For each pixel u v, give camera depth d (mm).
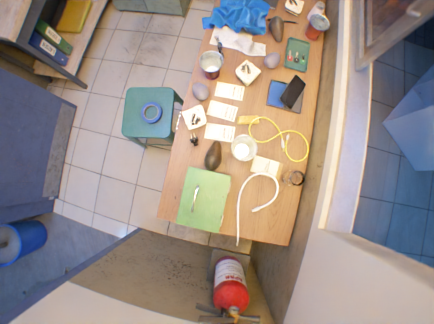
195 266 1140
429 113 1202
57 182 1509
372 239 1568
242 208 845
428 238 1575
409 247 1564
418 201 1608
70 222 1533
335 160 669
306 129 882
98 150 1600
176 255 1229
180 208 757
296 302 620
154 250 1213
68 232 1523
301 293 610
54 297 562
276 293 810
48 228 1520
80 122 1620
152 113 1181
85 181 1573
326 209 653
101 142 1608
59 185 1539
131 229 1544
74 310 539
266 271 1031
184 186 765
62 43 1332
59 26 1445
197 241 1547
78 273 722
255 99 891
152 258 1096
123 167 1592
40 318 488
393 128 1586
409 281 277
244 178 857
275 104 876
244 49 897
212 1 1757
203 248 1469
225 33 921
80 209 1548
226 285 710
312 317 502
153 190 1580
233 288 697
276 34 888
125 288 740
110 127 1621
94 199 1560
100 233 1533
